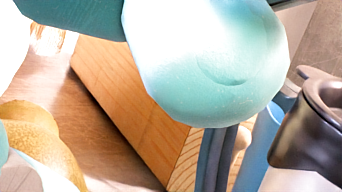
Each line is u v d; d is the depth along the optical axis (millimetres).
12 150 140
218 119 136
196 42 129
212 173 368
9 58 503
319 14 1113
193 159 576
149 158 601
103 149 610
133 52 143
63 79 710
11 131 404
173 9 133
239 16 130
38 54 744
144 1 141
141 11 140
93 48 701
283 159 307
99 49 691
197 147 573
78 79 723
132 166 602
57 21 157
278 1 144
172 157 576
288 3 144
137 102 627
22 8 158
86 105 676
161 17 134
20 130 407
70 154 420
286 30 1170
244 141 418
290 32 1179
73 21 155
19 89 655
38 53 746
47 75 705
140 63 138
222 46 128
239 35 129
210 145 362
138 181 583
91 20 154
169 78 132
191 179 585
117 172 584
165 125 589
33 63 719
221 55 129
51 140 412
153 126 603
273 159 315
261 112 510
